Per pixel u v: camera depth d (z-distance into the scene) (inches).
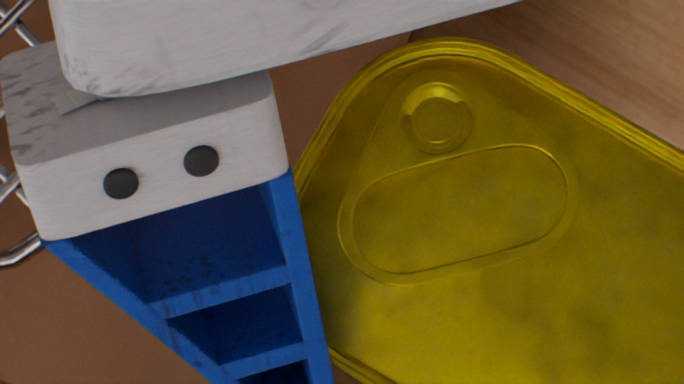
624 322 9.91
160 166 7.60
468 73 10.14
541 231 10.00
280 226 8.04
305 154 9.99
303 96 13.39
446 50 10.16
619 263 9.96
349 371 9.81
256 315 8.86
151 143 7.51
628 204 10.00
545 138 10.00
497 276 9.98
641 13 13.39
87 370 13.19
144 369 13.17
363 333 9.96
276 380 9.29
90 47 7.07
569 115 10.08
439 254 10.01
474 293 9.97
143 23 6.97
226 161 7.69
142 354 13.18
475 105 10.04
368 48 13.41
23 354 13.24
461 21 13.46
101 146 7.44
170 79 7.17
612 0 13.42
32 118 7.70
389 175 10.01
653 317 9.91
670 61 13.32
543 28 13.42
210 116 7.50
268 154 7.73
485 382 9.90
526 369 9.90
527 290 9.96
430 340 9.94
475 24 13.45
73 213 7.63
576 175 9.97
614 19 13.40
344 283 10.01
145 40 7.03
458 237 10.01
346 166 10.10
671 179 10.01
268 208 8.38
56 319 13.26
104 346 13.21
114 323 13.23
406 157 10.02
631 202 10.00
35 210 7.60
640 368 9.87
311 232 10.05
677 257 9.95
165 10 6.95
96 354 13.20
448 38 10.05
